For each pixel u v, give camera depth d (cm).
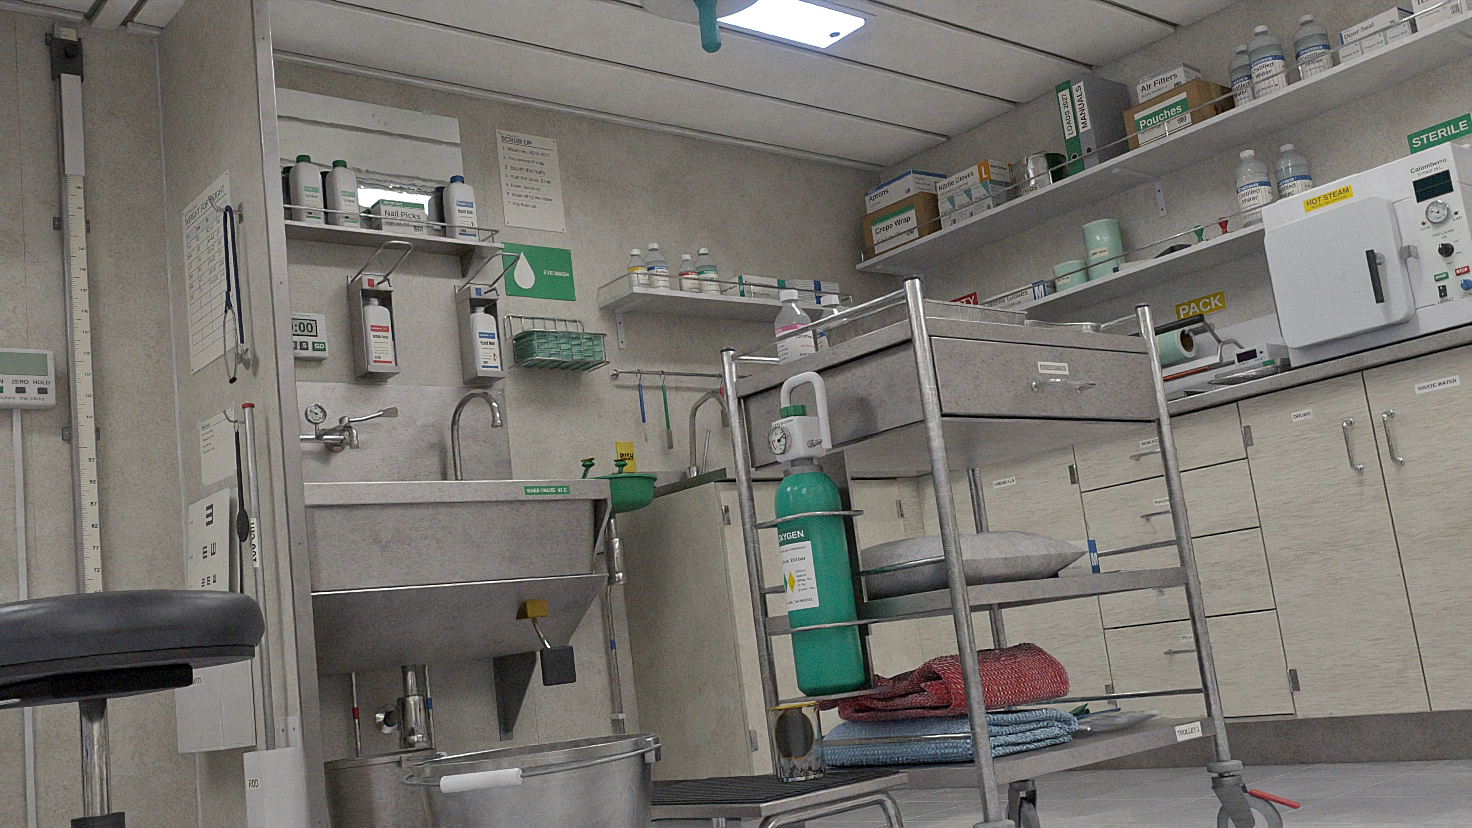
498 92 414.9
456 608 332.8
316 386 360.3
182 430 334.2
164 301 341.3
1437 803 255.5
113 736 313.3
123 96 345.5
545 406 405.7
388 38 369.4
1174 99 402.9
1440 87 368.6
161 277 342.1
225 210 305.7
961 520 414.5
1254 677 343.2
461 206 391.8
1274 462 340.2
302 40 364.6
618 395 423.4
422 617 328.8
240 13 310.7
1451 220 311.2
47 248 326.4
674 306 433.8
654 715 397.5
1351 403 326.0
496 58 388.9
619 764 159.1
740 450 231.0
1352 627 324.9
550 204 421.8
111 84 344.2
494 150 413.2
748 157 480.3
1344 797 277.1
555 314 414.8
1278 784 308.4
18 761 300.3
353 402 366.0
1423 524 313.1
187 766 322.0
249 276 304.2
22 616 133.5
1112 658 374.1
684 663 387.5
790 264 482.4
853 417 214.3
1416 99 373.2
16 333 318.2
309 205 362.1
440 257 393.7
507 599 340.2
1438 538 310.6
